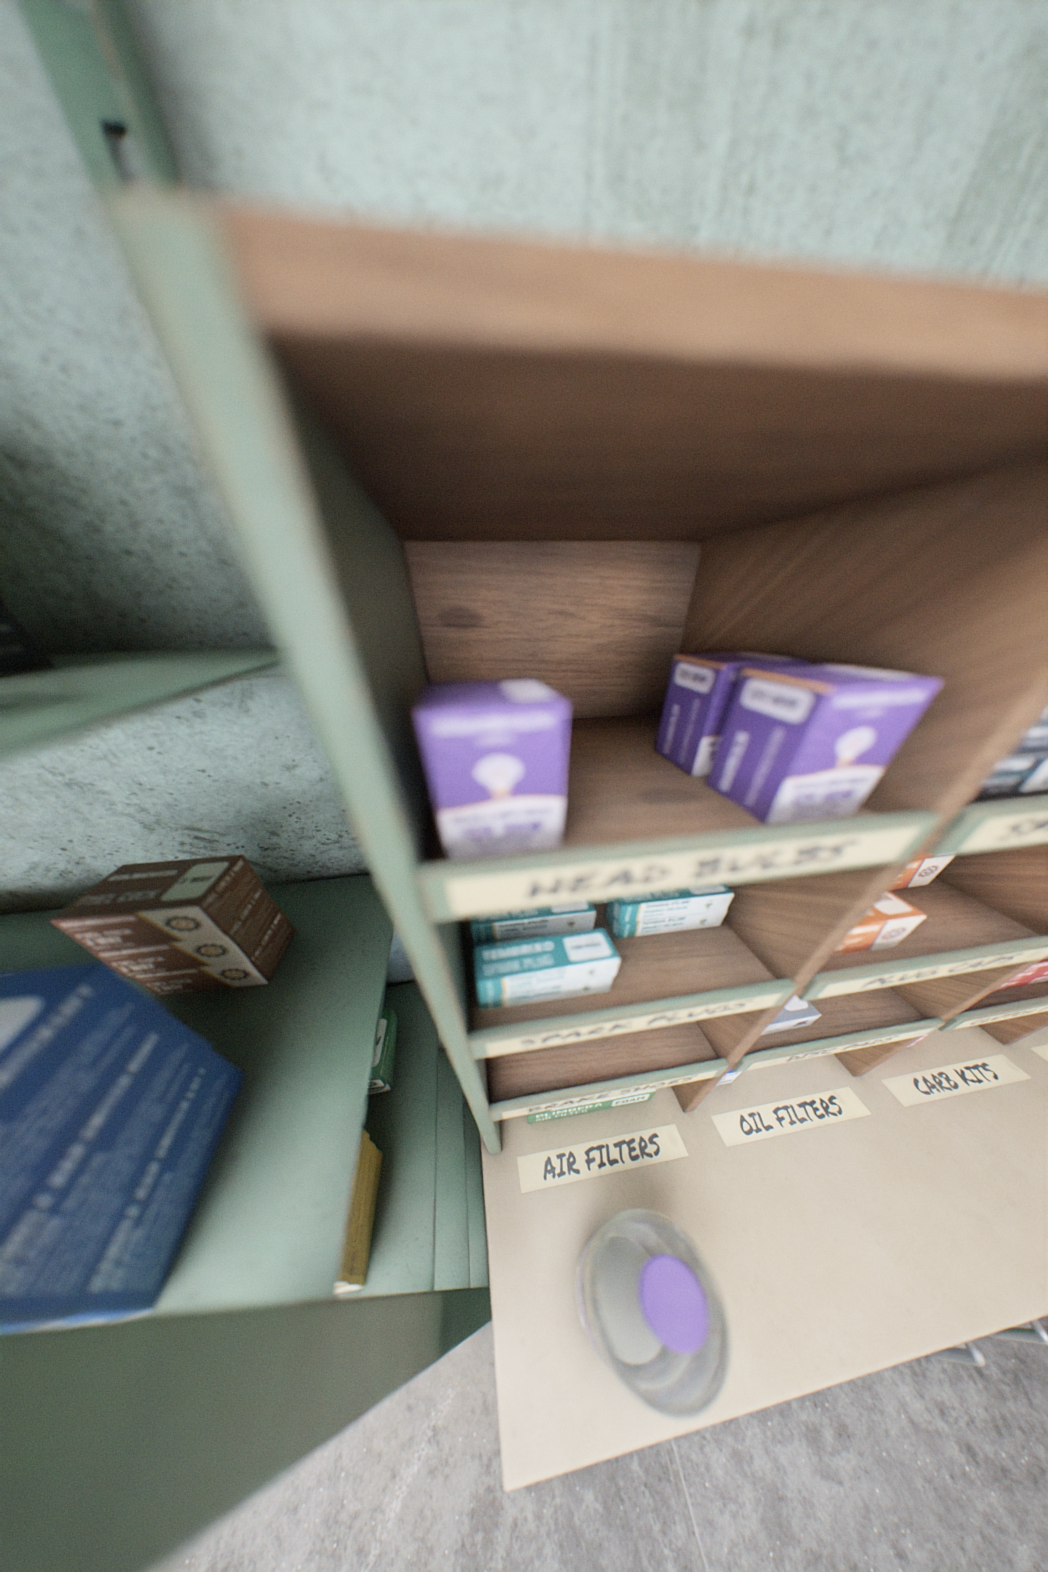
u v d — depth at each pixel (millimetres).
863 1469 564
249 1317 115
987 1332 313
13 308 184
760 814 182
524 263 58
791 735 158
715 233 203
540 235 57
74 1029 151
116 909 245
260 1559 519
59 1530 66
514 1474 266
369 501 145
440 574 268
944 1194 386
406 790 136
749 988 250
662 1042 373
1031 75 189
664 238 202
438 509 171
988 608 138
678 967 280
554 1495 553
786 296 64
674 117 181
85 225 174
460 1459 577
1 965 337
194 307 56
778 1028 373
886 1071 487
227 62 157
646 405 84
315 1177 207
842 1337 313
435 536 237
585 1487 557
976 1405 607
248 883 299
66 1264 139
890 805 180
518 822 154
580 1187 396
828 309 66
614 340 64
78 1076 151
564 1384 296
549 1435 278
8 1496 60
